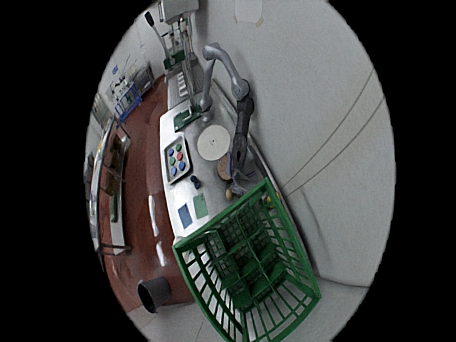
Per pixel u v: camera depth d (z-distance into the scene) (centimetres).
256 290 34.0
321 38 8.8
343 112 13.1
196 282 39.8
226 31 36.0
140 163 142.0
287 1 7.8
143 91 206.4
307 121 24.9
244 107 42.7
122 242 71.6
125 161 139.8
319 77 15.3
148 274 82.8
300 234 46.2
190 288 17.7
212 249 46.4
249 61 35.7
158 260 96.3
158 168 142.1
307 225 39.0
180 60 39.1
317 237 33.4
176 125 69.7
